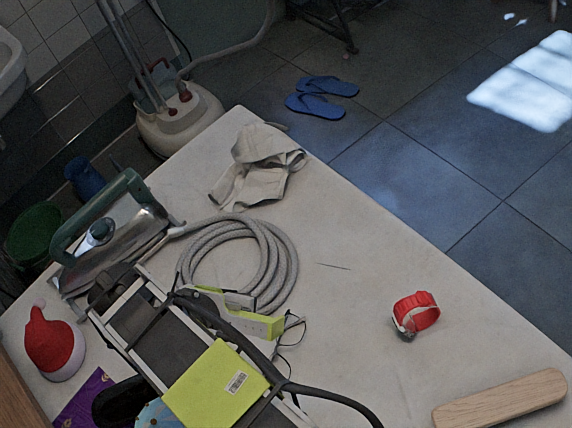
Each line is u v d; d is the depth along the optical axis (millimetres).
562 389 880
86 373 1021
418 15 2362
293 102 2229
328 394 464
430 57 2262
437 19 2342
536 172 2028
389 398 948
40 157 2066
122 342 540
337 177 1094
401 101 2192
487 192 2016
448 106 2162
